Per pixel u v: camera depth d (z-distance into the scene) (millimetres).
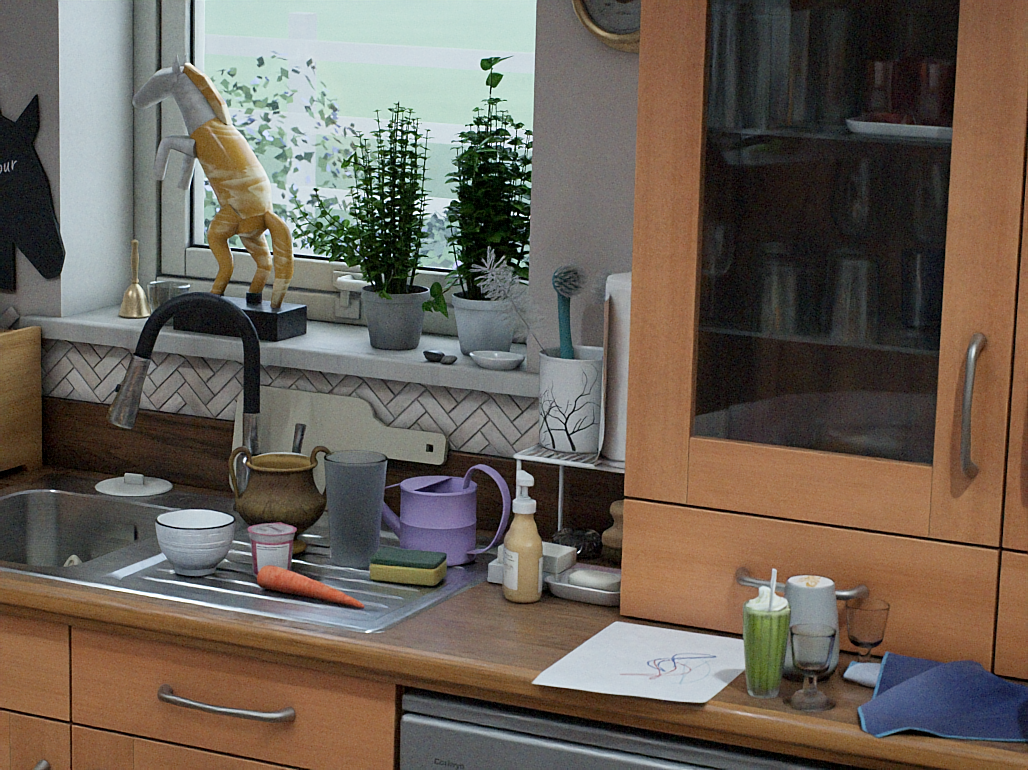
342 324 4076
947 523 3116
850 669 3078
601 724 3098
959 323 3068
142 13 4152
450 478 3655
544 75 3632
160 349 3965
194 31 4149
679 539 3280
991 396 3065
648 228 3228
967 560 3112
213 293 3960
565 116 3628
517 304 3467
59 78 4003
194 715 3343
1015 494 3072
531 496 3731
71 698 3436
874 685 3059
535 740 3114
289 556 3487
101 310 4149
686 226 3205
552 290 3682
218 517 3542
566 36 3607
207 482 3981
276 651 3247
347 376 3850
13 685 3469
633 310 3256
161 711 3366
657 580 3303
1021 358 3041
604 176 3616
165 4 4141
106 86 4119
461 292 3869
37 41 4010
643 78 3198
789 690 3053
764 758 2991
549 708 3092
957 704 2970
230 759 3329
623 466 3456
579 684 3058
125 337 3991
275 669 3274
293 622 3279
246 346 3788
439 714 3174
